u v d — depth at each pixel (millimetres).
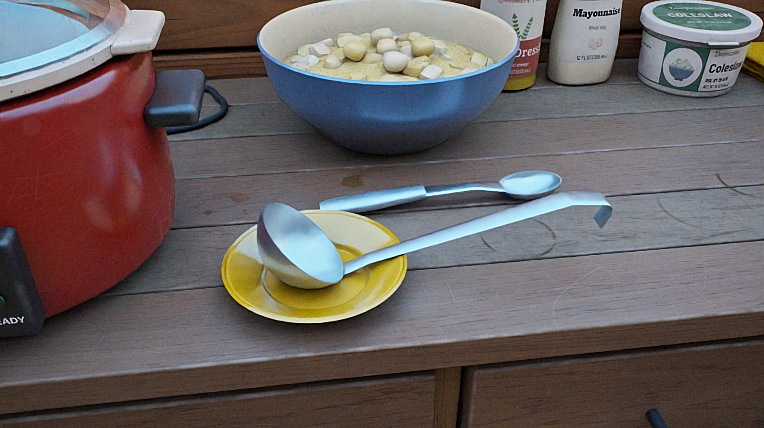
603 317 442
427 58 617
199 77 470
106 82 391
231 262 461
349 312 418
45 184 375
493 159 621
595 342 443
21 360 408
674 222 535
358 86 526
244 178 590
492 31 662
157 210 461
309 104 561
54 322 436
